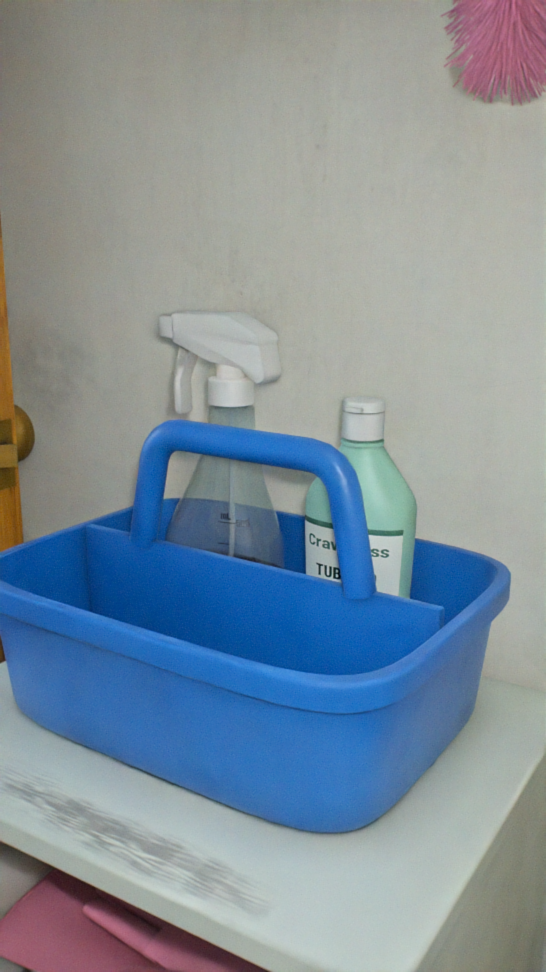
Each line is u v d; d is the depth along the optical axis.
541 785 0.610
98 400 0.845
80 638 0.533
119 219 0.785
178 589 0.644
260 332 0.630
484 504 0.668
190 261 0.756
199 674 0.485
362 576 0.553
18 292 0.868
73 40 0.769
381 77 0.637
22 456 0.794
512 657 0.683
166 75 0.729
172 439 0.611
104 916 0.678
